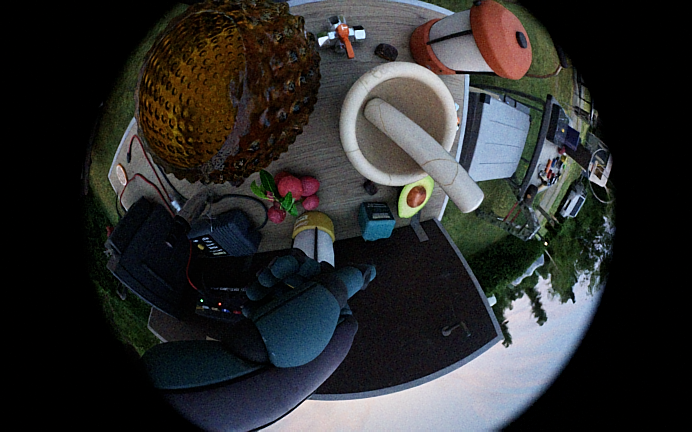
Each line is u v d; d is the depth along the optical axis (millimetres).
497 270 2027
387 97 156
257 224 306
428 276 263
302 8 82
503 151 352
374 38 125
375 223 262
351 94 101
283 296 53
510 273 1805
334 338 52
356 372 155
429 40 95
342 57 142
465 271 248
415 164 166
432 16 88
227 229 237
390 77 95
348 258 328
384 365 158
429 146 124
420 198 247
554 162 302
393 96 153
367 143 183
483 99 246
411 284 259
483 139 323
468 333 120
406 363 153
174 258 228
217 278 308
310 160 236
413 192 250
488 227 2001
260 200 269
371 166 148
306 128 202
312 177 241
